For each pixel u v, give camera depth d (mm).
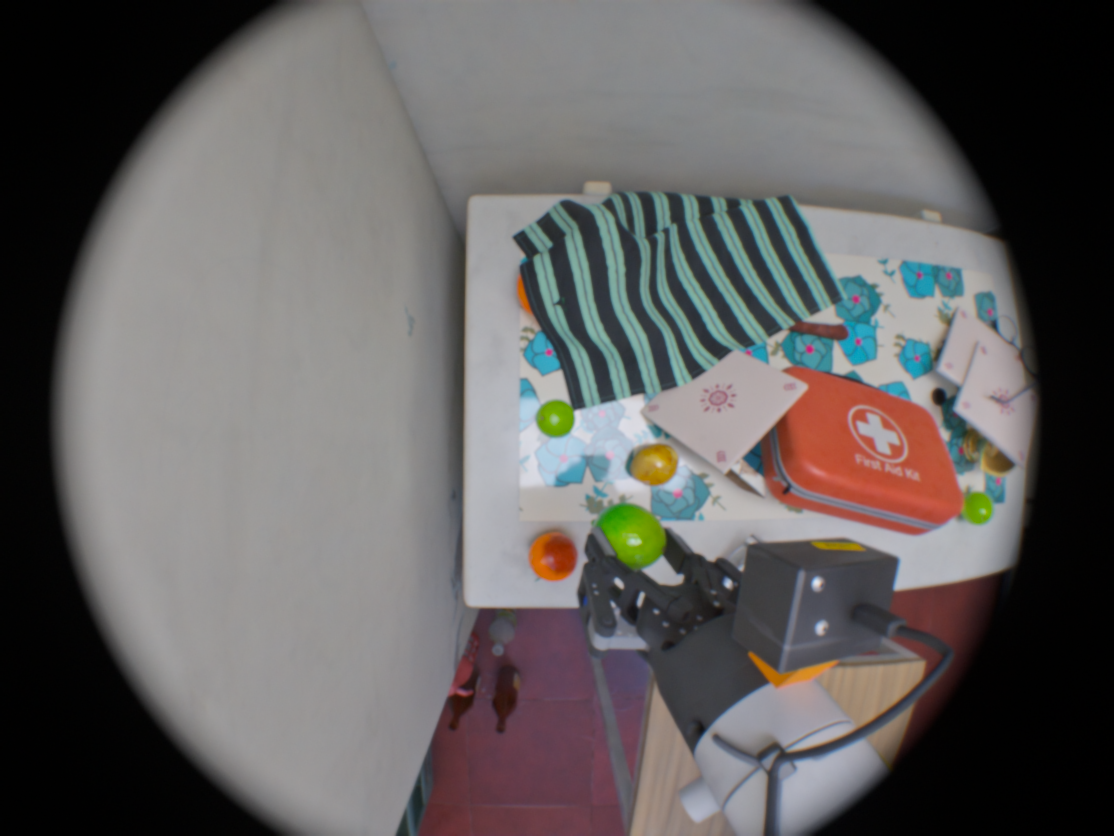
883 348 618
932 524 466
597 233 535
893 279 623
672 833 566
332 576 367
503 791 1421
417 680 606
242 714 232
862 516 485
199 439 216
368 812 394
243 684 237
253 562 259
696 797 182
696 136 597
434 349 727
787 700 175
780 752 153
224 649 225
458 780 1422
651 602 264
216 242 223
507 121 574
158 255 182
